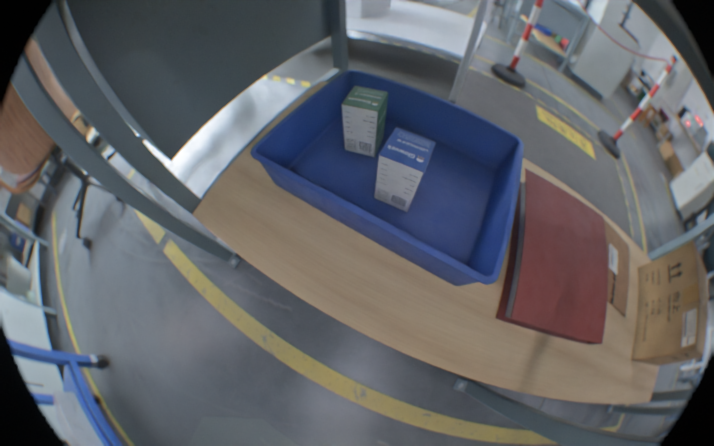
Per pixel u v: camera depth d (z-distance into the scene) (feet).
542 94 3.284
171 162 2.326
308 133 1.391
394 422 1.195
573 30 3.020
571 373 0.747
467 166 1.404
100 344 1.115
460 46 2.313
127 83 0.541
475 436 1.061
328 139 1.494
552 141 2.552
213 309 1.559
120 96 0.539
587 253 0.966
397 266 1.119
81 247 1.666
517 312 0.853
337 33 1.718
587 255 0.960
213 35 0.841
